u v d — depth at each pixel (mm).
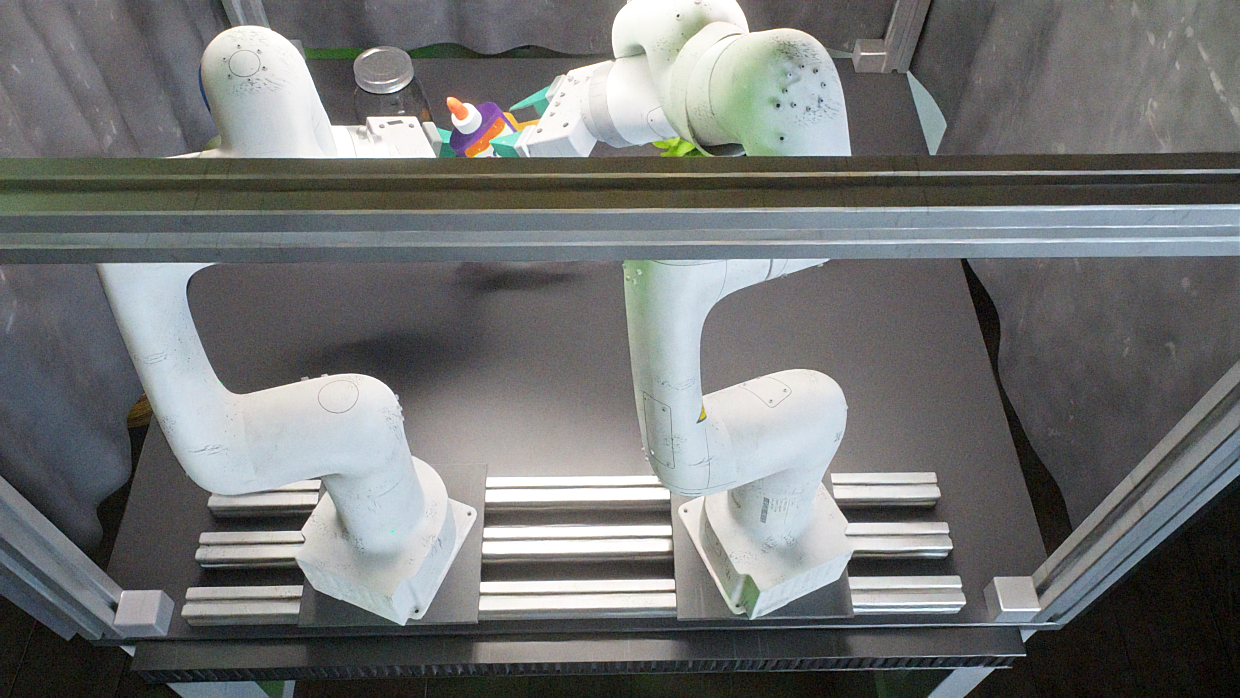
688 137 777
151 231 499
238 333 1213
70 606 937
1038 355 1100
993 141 1246
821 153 656
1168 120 853
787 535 943
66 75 1012
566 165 511
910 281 1277
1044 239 520
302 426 777
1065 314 1039
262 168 506
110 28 1107
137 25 1174
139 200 492
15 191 506
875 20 1483
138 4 1192
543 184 512
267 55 700
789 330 1229
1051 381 1082
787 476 847
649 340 693
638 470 1113
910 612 1018
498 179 508
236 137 687
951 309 1252
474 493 1054
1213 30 793
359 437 790
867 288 1269
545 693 1662
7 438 891
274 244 510
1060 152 1071
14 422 925
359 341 1209
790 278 1277
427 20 1496
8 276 896
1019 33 1164
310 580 972
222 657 990
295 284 1259
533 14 1490
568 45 1514
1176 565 1812
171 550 1051
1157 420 913
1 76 913
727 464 777
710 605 987
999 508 1093
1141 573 1802
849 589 999
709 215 498
